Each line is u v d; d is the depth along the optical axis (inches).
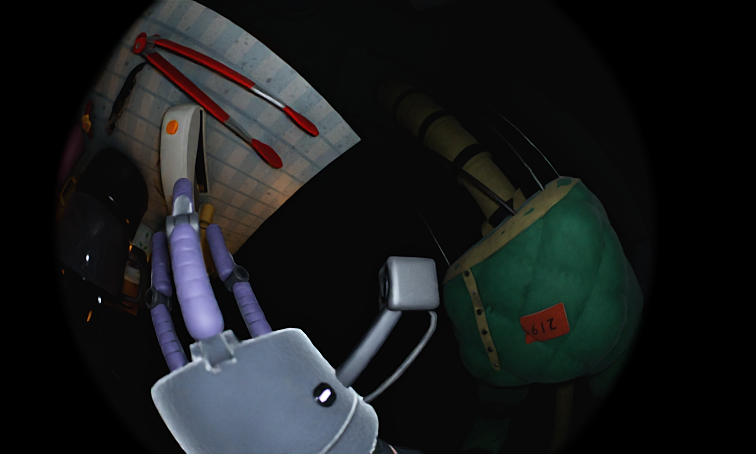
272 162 7.15
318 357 2.16
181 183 2.58
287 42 16.68
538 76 14.32
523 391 5.31
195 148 4.79
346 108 25.81
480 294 8.06
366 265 122.33
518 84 20.40
